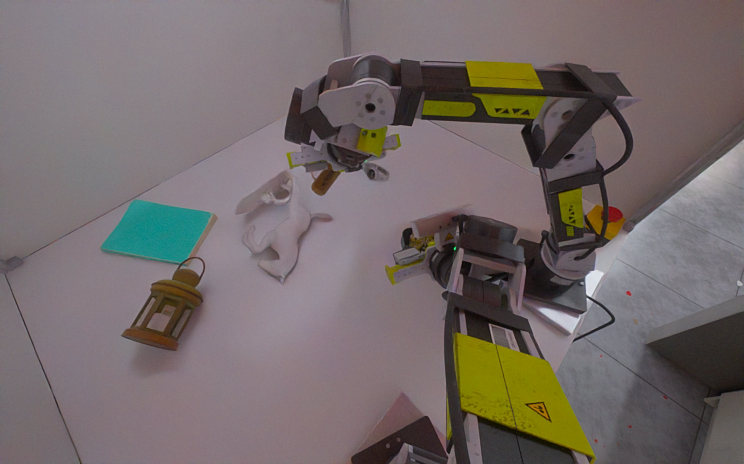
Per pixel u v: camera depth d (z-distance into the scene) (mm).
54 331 613
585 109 298
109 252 719
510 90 283
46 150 635
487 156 912
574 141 333
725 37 487
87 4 562
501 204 802
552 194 411
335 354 584
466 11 730
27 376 529
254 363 575
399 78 350
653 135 627
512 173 869
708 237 1836
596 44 602
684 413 1306
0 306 601
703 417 1297
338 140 370
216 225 767
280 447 499
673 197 2025
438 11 776
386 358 579
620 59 591
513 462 142
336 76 361
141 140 757
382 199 814
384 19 900
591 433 1266
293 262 687
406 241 564
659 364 1421
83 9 562
